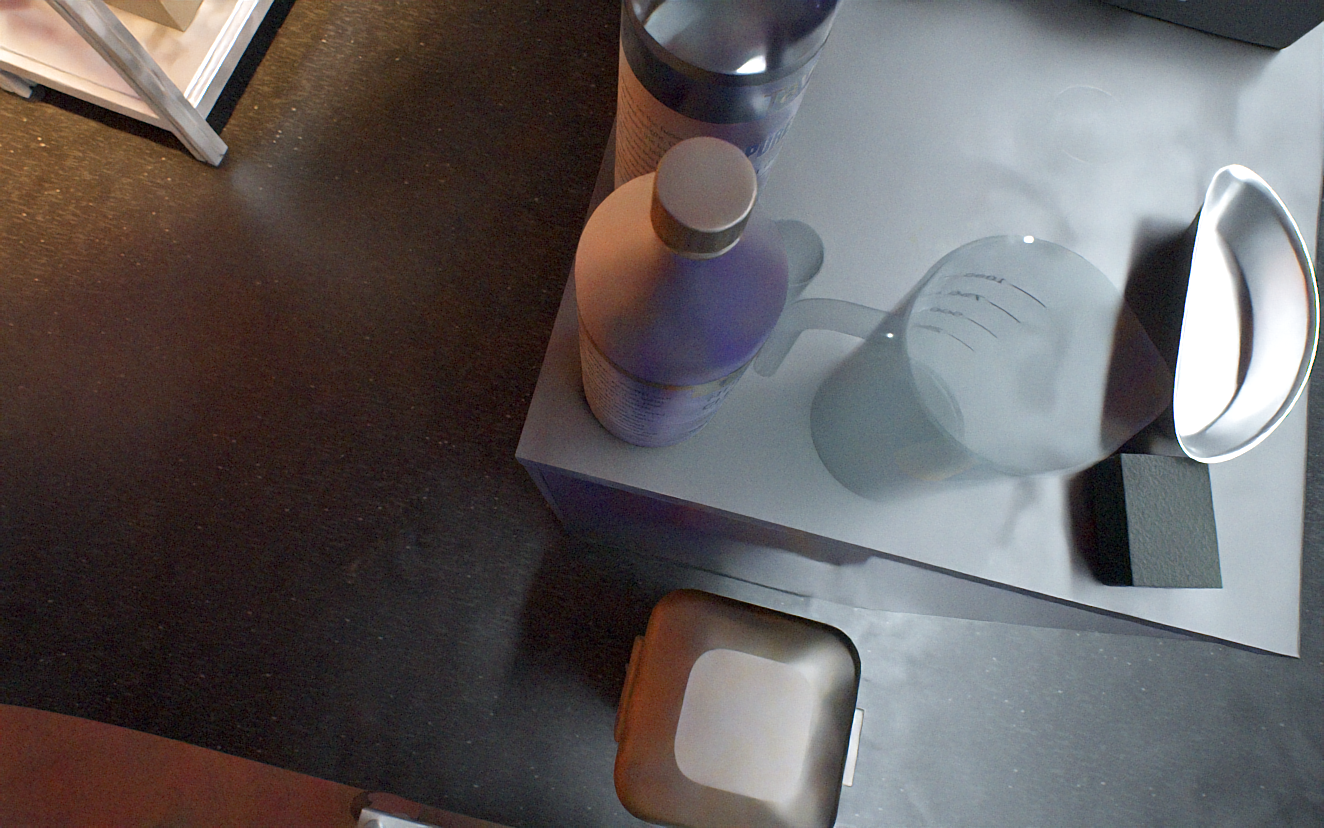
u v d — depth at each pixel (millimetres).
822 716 909
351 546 1249
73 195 1340
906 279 491
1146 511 438
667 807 877
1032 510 464
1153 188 522
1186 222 518
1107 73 540
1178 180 525
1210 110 540
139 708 1169
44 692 1164
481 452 1300
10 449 1237
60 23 1249
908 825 1225
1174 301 488
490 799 1183
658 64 304
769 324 289
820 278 486
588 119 1458
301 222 1364
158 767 1153
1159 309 501
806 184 500
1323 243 1533
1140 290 503
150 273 1321
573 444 449
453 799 1179
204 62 1258
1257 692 1320
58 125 1367
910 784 1240
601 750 1212
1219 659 1327
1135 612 455
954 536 456
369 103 1427
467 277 1368
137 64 1102
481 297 1362
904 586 628
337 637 1217
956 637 1298
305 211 1370
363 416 1297
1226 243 514
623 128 375
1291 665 1335
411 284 1356
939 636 1296
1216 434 472
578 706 1224
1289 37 543
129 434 1258
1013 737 1269
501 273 1375
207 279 1327
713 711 898
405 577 1245
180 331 1303
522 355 1344
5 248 1310
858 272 490
